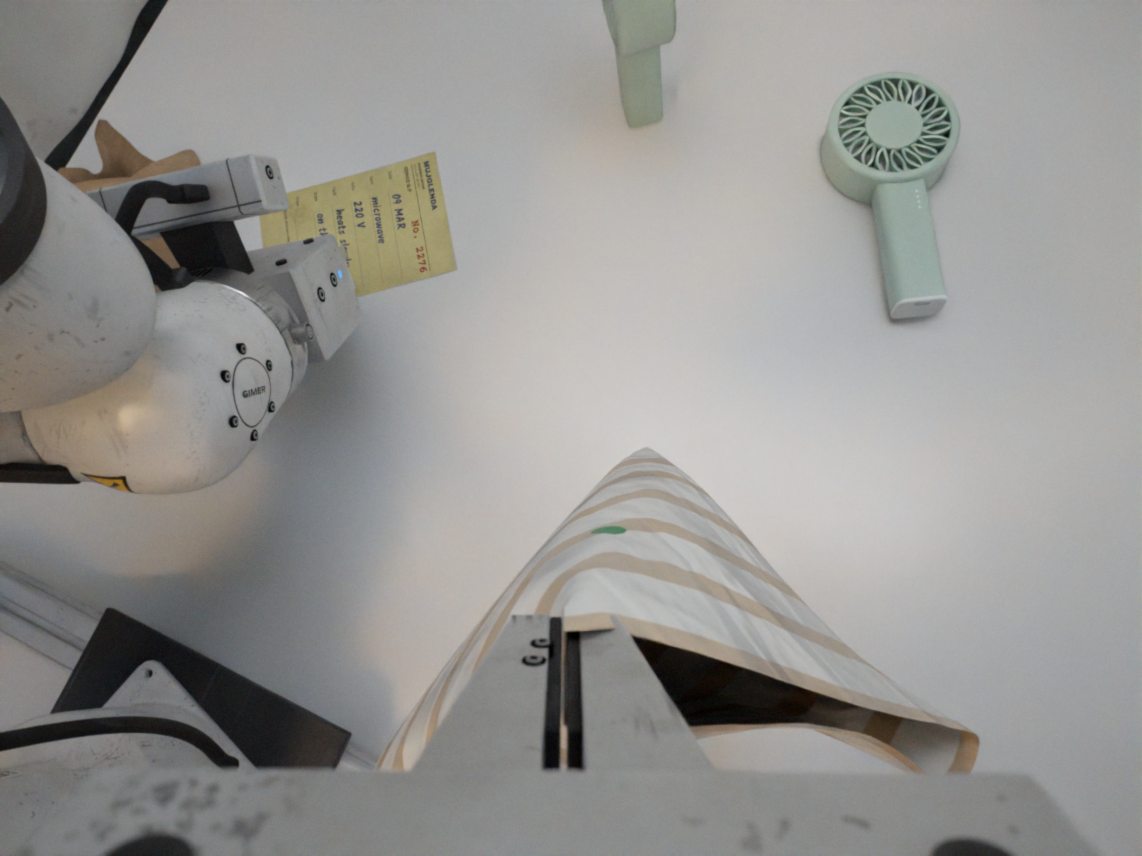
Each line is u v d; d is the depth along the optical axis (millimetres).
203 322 333
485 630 190
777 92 552
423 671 484
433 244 559
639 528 202
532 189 560
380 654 490
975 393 479
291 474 530
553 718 104
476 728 94
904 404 484
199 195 359
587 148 562
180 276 357
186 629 512
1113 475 456
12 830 320
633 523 206
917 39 547
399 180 577
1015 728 430
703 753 89
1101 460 459
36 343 235
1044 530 454
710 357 509
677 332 517
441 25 609
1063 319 483
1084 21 533
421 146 583
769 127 546
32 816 332
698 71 566
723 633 164
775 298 513
